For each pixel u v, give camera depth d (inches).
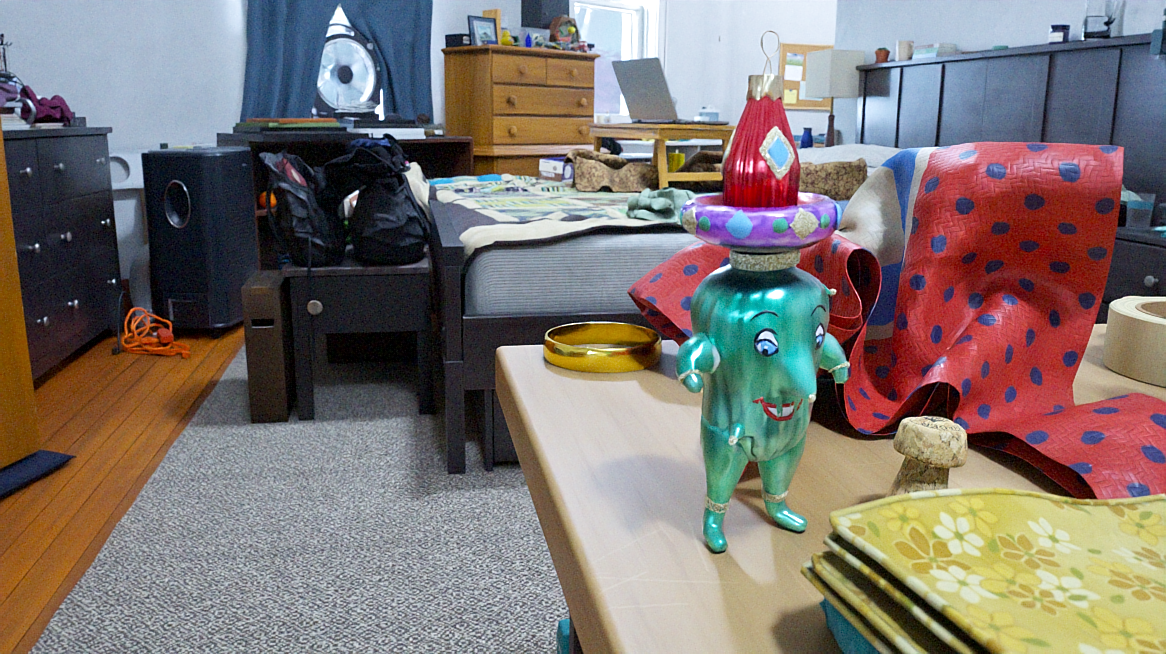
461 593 65.91
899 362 16.94
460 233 89.88
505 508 80.65
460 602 64.65
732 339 10.48
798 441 11.25
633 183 133.21
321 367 125.43
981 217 15.96
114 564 68.85
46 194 114.55
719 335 10.59
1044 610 7.57
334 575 68.16
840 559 8.90
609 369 19.44
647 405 17.33
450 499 82.37
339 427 101.11
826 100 280.39
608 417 16.59
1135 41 103.09
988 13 137.09
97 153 134.41
